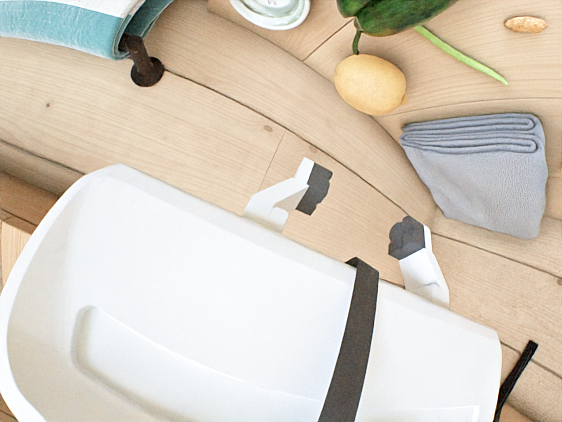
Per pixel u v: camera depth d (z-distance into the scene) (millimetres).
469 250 370
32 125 136
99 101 173
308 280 52
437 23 102
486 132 163
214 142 247
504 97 123
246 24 201
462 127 197
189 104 221
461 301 352
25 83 109
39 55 105
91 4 73
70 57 132
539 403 118
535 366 161
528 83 86
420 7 74
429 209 463
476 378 51
